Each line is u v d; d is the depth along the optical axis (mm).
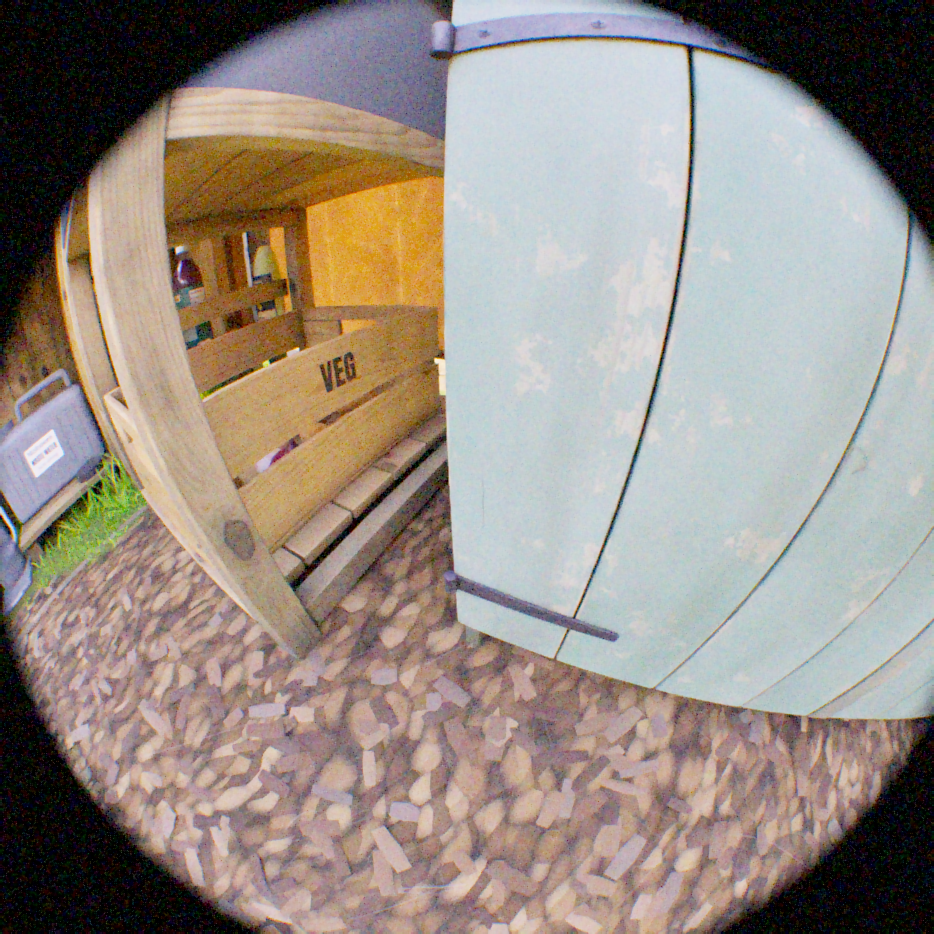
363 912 111
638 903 116
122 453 371
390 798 213
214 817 147
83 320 227
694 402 115
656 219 84
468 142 88
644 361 115
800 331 79
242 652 308
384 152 210
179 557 402
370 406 450
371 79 168
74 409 398
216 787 175
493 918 119
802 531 117
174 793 147
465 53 59
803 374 86
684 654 198
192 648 294
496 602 245
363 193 550
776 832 130
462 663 334
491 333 135
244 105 84
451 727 276
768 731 231
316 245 671
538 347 131
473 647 350
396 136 209
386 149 210
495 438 166
